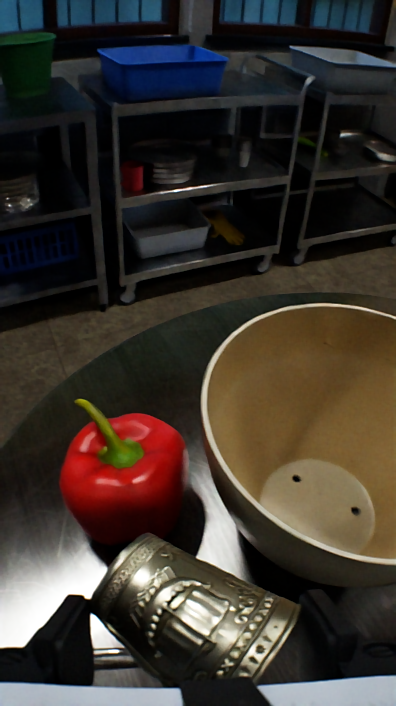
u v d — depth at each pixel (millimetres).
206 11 1882
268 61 1944
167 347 457
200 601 131
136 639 131
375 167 2136
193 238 2112
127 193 1800
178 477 286
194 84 1629
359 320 325
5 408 1642
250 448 341
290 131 2490
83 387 414
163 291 2180
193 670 121
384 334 325
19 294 1823
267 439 352
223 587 138
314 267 2401
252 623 127
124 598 136
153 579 138
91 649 140
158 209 2256
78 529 320
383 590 296
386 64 1972
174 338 466
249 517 220
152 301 2122
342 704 68
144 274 1991
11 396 1684
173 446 294
